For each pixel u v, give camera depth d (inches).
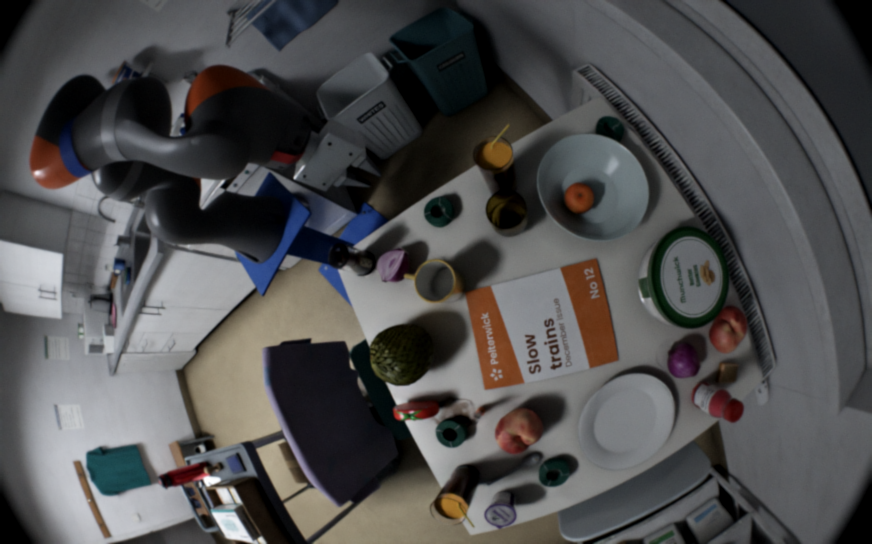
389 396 37.33
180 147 9.73
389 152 62.03
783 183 9.02
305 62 44.52
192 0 20.26
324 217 57.78
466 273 24.32
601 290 20.30
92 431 37.91
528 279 22.39
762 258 14.82
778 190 9.61
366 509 54.59
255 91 11.49
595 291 20.46
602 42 21.09
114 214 41.48
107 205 38.13
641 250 19.58
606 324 19.83
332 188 57.88
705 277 14.95
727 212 18.00
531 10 27.26
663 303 16.05
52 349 33.99
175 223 21.32
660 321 18.04
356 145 16.37
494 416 21.93
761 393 15.18
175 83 31.24
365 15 40.58
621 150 18.92
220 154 10.98
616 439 17.99
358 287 27.69
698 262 15.28
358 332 60.49
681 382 16.88
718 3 7.27
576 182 20.55
